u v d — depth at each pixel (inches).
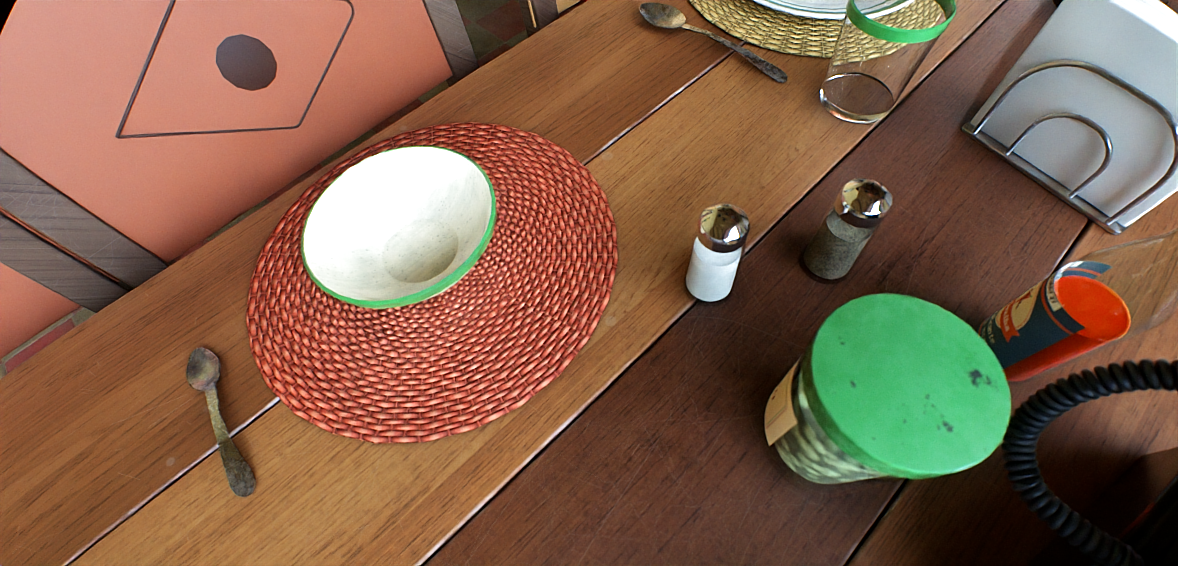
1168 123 12.48
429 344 14.46
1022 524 11.36
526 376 13.79
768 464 12.39
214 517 12.64
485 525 12.14
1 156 14.62
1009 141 16.38
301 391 13.99
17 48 13.70
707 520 11.87
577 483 12.48
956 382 8.30
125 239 18.28
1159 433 12.08
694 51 20.28
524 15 26.09
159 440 13.73
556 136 18.42
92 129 16.09
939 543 11.30
